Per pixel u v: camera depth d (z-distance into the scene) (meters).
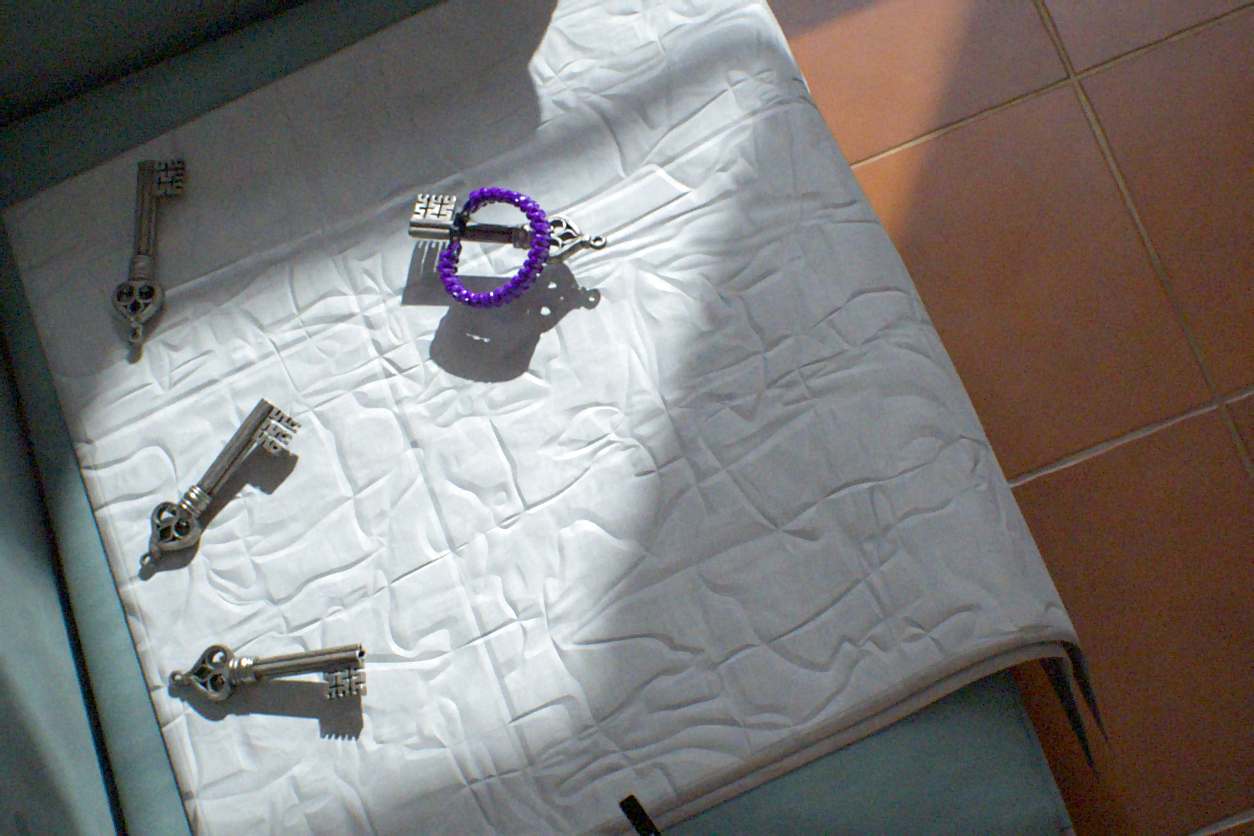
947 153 2.692
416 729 2.122
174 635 2.193
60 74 2.425
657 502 2.149
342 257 2.286
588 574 2.139
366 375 2.242
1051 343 2.598
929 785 2.028
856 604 2.078
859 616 2.075
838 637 2.077
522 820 2.079
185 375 2.276
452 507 2.184
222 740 2.152
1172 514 2.514
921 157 2.696
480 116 2.308
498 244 2.260
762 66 2.257
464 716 2.118
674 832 2.054
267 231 2.310
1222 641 2.462
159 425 2.264
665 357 2.193
